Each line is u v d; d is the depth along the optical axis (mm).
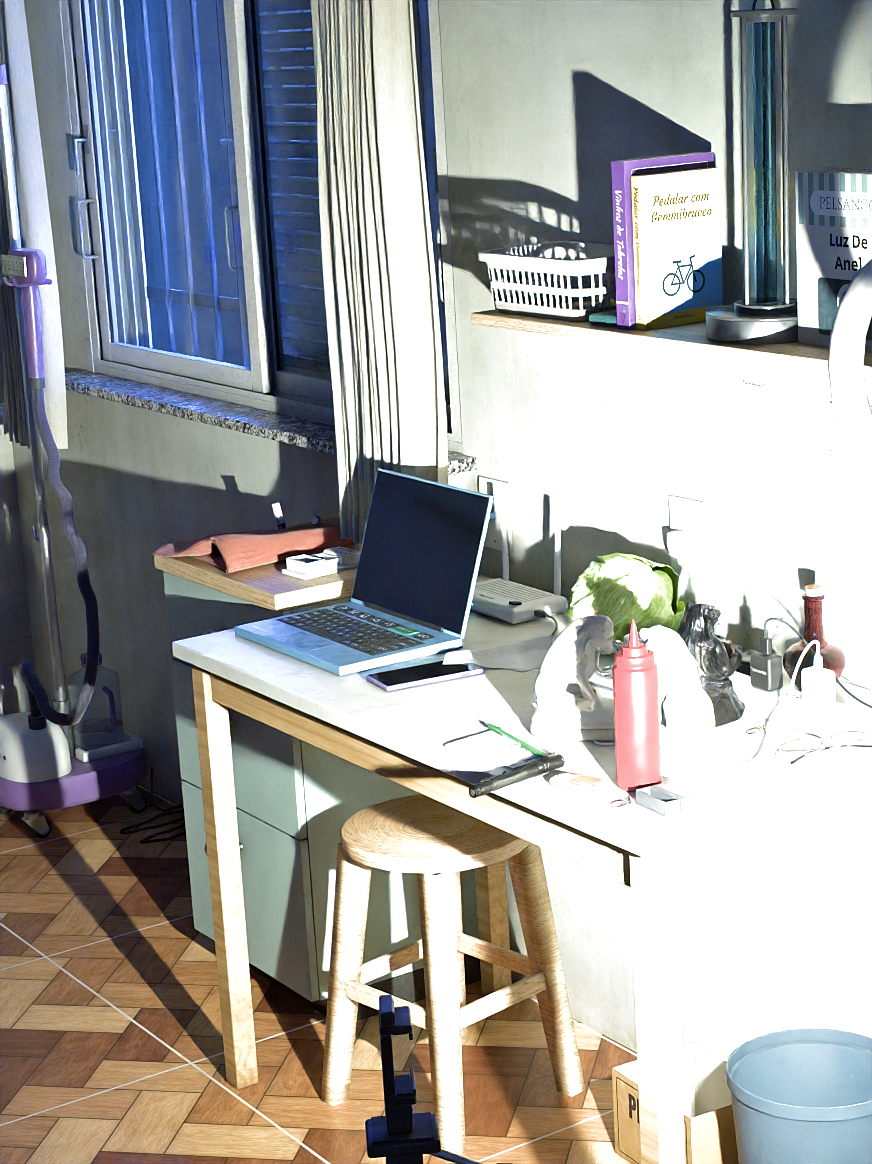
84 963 4280
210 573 3903
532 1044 3840
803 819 3326
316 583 3782
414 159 3610
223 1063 3836
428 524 3565
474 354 3818
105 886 4658
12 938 4418
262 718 3450
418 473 3721
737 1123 3079
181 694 4118
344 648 3441
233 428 4376
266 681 3350
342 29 3644
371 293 3701
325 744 3299
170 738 5092
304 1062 3822
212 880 3672
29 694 4934
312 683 3323
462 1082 3480
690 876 3578
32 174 4791
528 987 3576
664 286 3160
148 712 5165
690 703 2861
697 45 3216
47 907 4564
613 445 3545
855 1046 3178
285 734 3810
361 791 3886
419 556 3574
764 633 3039
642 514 3515
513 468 3783
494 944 3718
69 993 4150
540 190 3584
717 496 3357
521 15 3543
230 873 3657
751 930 3474
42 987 4183
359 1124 3598
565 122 3499
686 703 2860
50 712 4728
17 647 5646
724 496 3344
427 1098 3671
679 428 3402
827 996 3352
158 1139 3587
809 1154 2997
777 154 3120
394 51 3571
